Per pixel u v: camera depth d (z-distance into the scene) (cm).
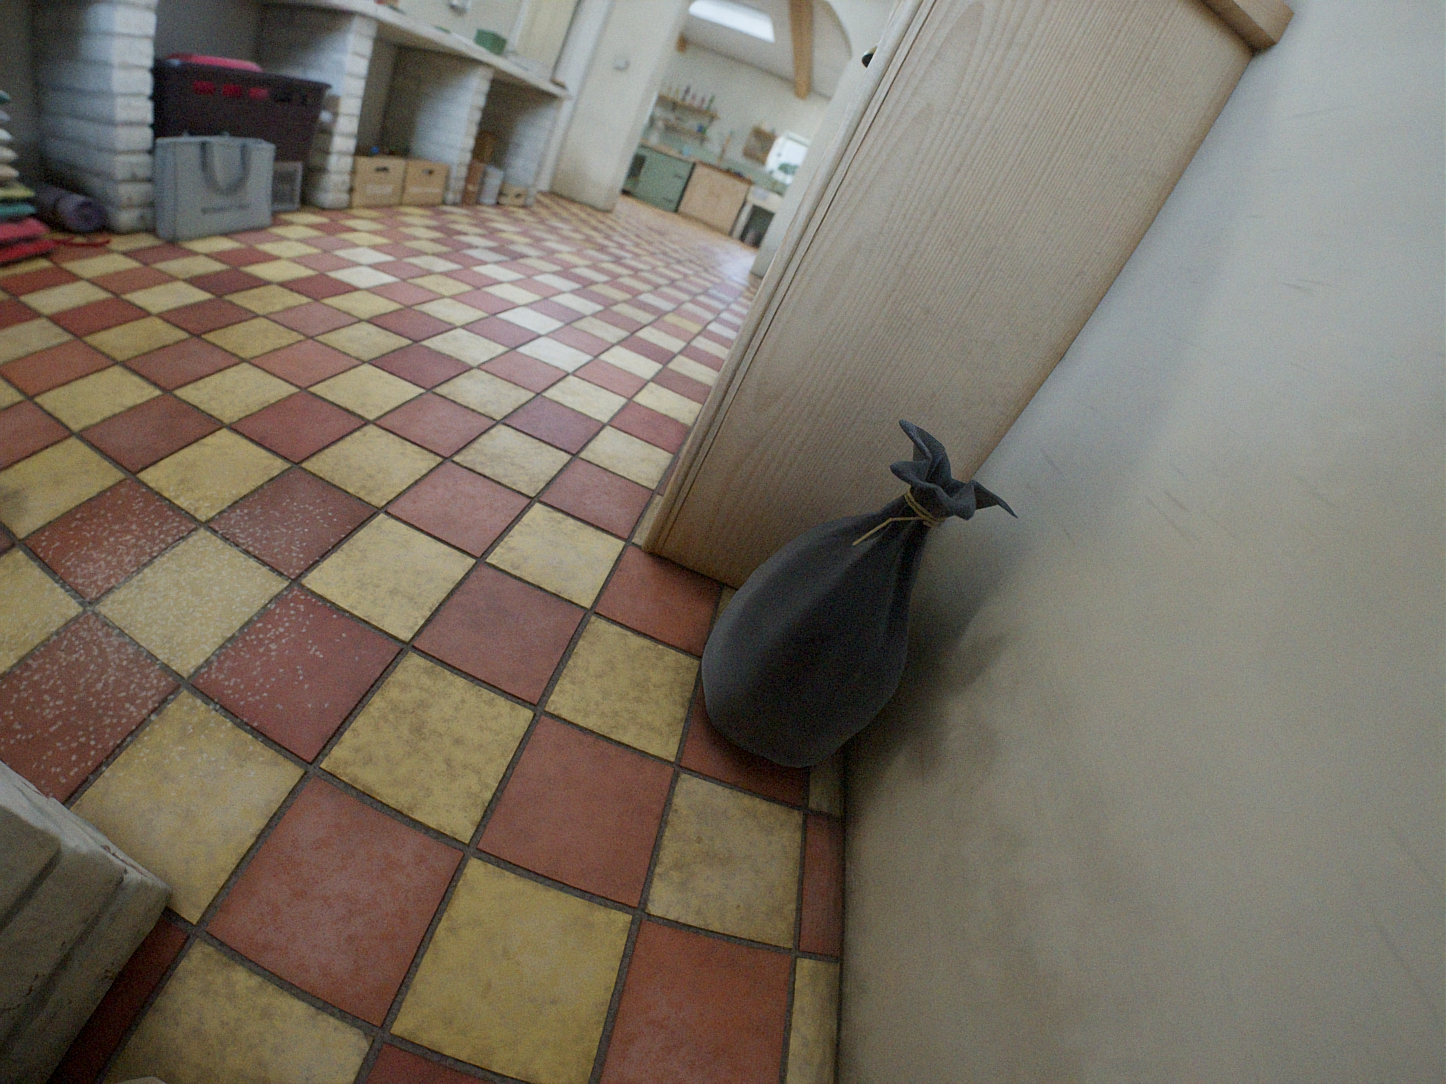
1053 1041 17.7
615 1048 26.6
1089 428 40.1
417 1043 22.0
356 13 102.4
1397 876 8.7
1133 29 28.0
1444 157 11.0
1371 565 14.3
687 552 71.8
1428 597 11.4
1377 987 7.2
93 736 24.2
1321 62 18.4
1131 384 36.1
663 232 409.4
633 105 327.1
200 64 69.1
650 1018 29.1
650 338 149.5
